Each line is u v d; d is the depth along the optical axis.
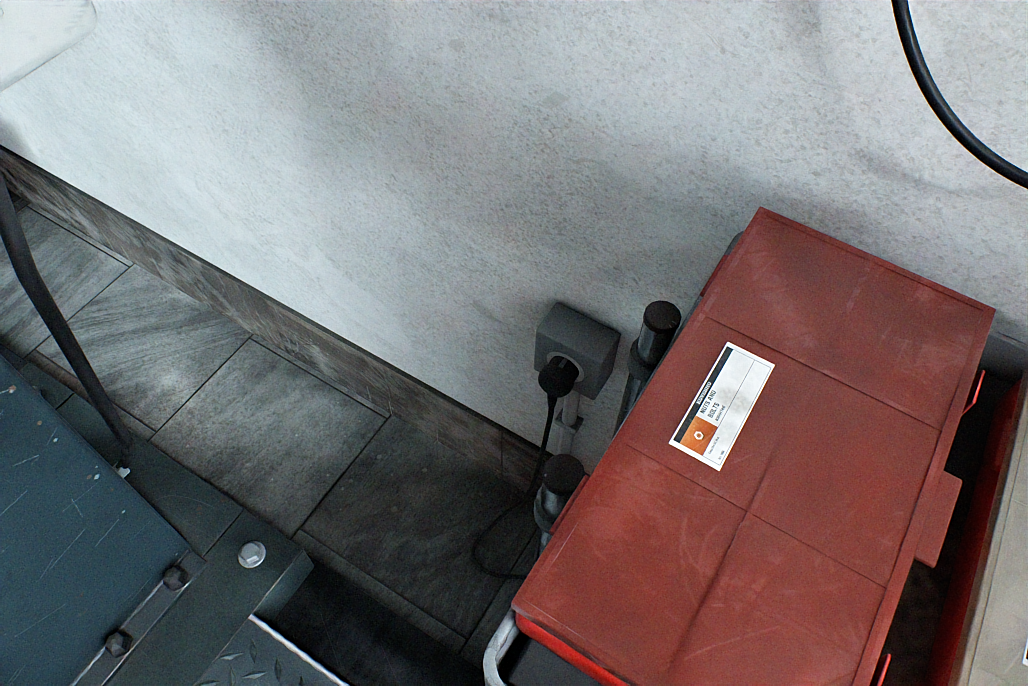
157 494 1.195
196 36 0.873
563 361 0.843
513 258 0.851
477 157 0.759
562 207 0.744
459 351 1.091
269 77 0.853
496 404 1.153
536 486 1.278
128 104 1.095
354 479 1.337
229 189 1.117
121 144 1.213
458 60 0.676
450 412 1.247
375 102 0.783
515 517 1.302
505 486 1.334
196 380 1.446
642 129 0.620
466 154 0.764
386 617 1.184
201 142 1.057
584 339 0.832
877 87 0.489
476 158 0.760
